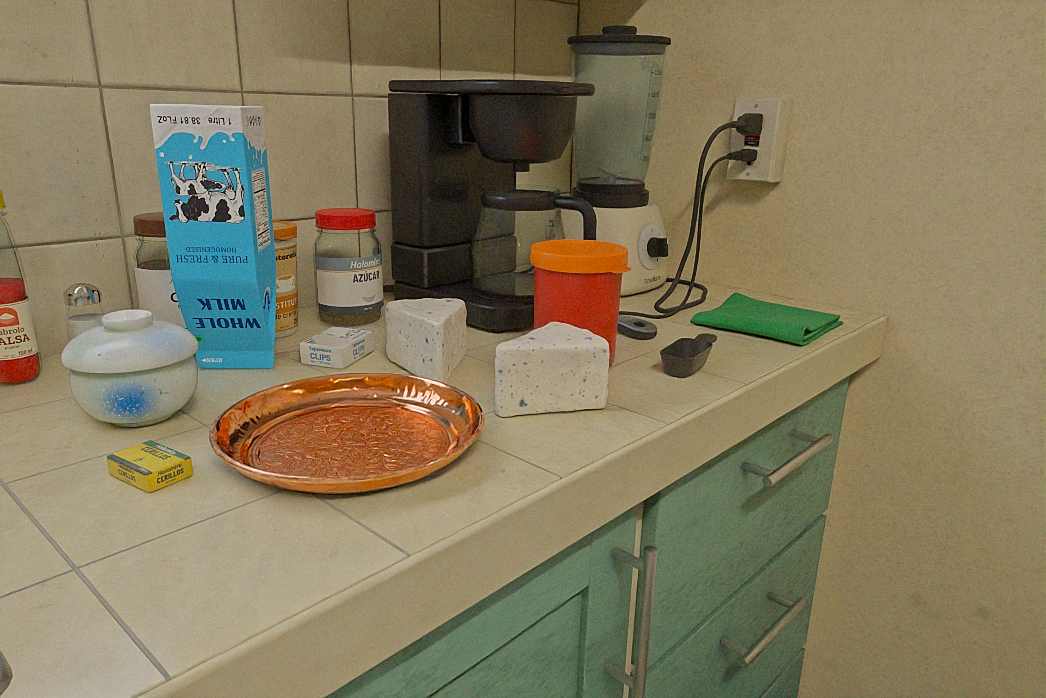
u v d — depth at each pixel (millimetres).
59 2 769
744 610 974
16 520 510
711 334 875
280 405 684
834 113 1064
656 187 1287
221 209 710
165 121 683
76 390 627
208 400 716
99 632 405
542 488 565
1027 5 895
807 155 1102
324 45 986
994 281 975
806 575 1131
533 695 663
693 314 1054
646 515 751
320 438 639
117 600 431
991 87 935
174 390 645
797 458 873
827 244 1109
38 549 478
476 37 1167
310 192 1019
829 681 1262
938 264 1015
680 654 857
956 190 983
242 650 394
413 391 715
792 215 1135
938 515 1085
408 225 1002
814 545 1126
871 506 1148
